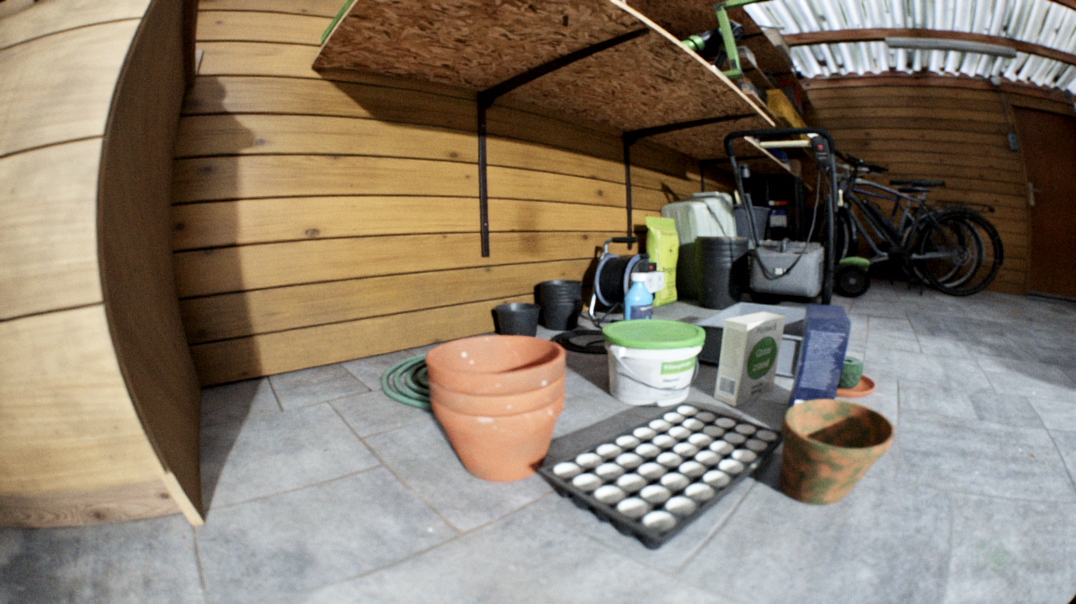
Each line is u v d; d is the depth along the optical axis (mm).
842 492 314
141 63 217
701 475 390
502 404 409
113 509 224
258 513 341
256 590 213
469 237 1183
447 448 558
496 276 1272
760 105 1762
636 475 406
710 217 1777
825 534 278
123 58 165
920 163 2125
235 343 767
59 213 169
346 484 439
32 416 144
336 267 926
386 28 628
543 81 1029
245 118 689
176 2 228
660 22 1688
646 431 524
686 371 680
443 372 418
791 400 516
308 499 392
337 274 930
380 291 1016
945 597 99
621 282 1363
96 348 213
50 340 173
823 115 2690
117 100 190
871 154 2464
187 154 616
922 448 373
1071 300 1025
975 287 1523
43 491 136
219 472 411
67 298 188
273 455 488
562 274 1475
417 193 1046
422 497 426
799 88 2339
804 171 3010
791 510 338
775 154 2491
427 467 500
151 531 237
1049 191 1082
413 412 687
